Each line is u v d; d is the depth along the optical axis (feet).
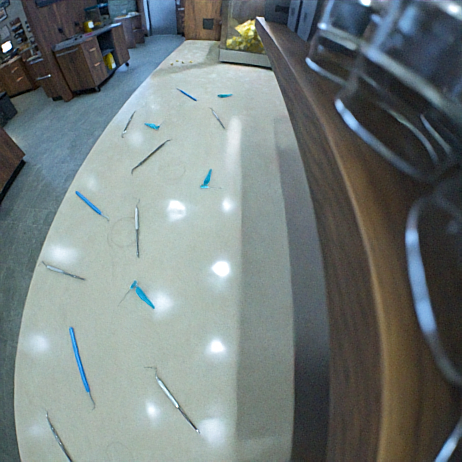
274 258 1.184
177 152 1.539
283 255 1.199
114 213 1.215
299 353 0.924
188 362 0.859
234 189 1.405
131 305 0.960
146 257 1.102
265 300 1.057
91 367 0.758
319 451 0.632
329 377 0.859
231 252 1.176
